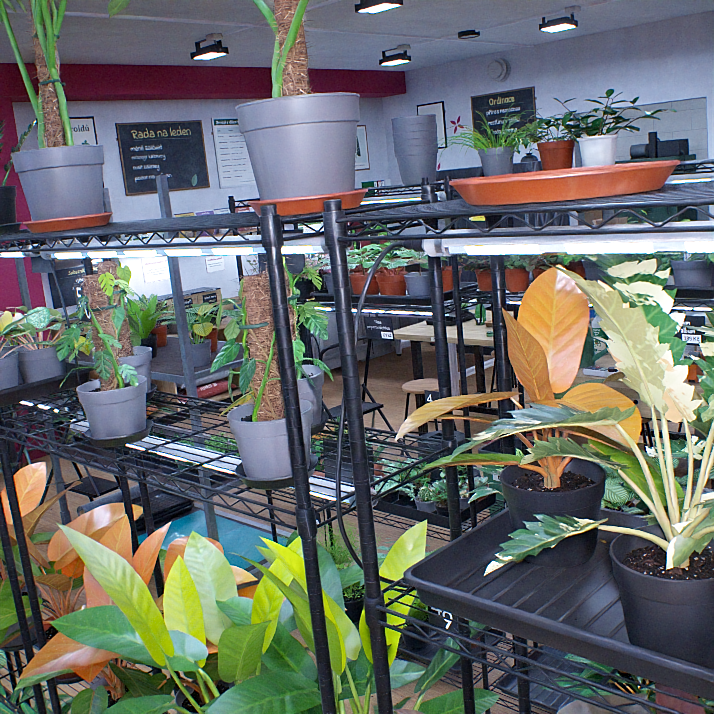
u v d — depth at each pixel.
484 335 5.428
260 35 6.008
